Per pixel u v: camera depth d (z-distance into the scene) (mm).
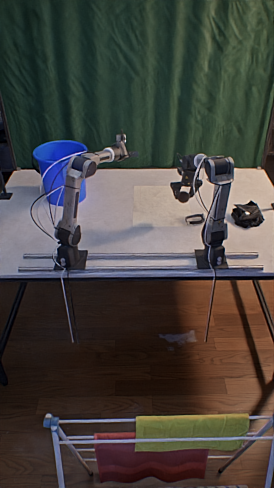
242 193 2141
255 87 2107
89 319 2478
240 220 1866
